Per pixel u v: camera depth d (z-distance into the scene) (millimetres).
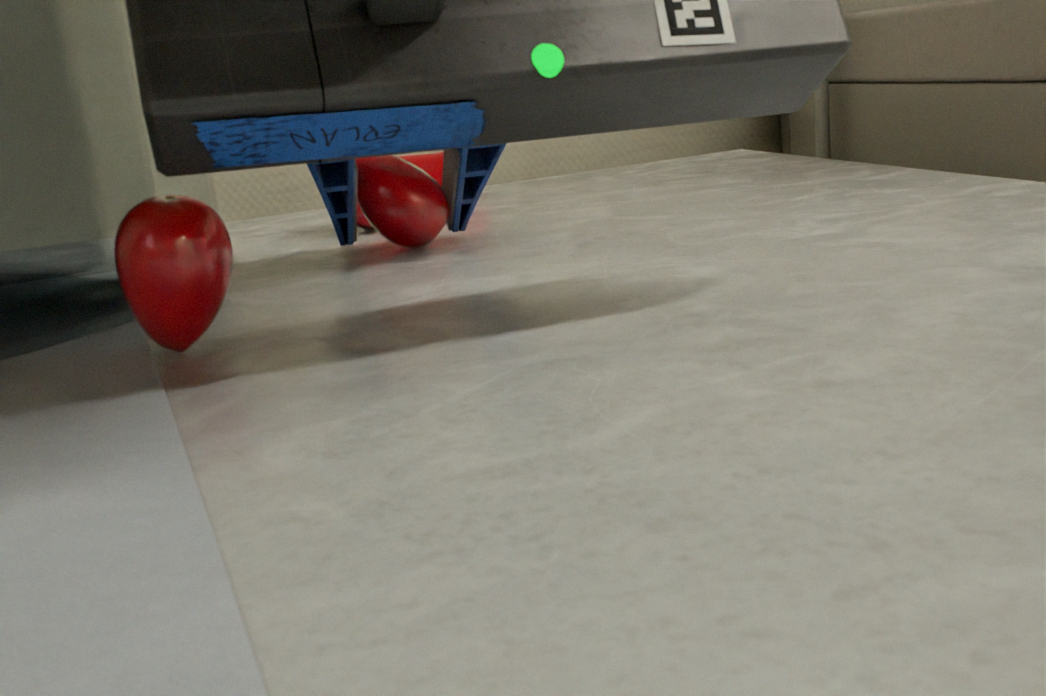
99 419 218
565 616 126
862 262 280
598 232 361
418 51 208
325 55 205
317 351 252
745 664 113
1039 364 192
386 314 281
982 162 487
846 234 315
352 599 136
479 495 162
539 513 154
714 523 145
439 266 334
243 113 202
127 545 158
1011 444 160
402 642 125
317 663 122
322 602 136
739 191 412
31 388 246
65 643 133
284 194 570
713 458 166
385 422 199
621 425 184
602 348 230
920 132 522
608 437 180
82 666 127
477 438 186
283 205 571
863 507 145
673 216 375
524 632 124
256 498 171
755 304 251
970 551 131
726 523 145
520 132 231
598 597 130
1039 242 280
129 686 122
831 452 164
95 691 122
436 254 354
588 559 139
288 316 290
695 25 220
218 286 256
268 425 204
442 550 146
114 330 294
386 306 289
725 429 178
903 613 120
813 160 471
